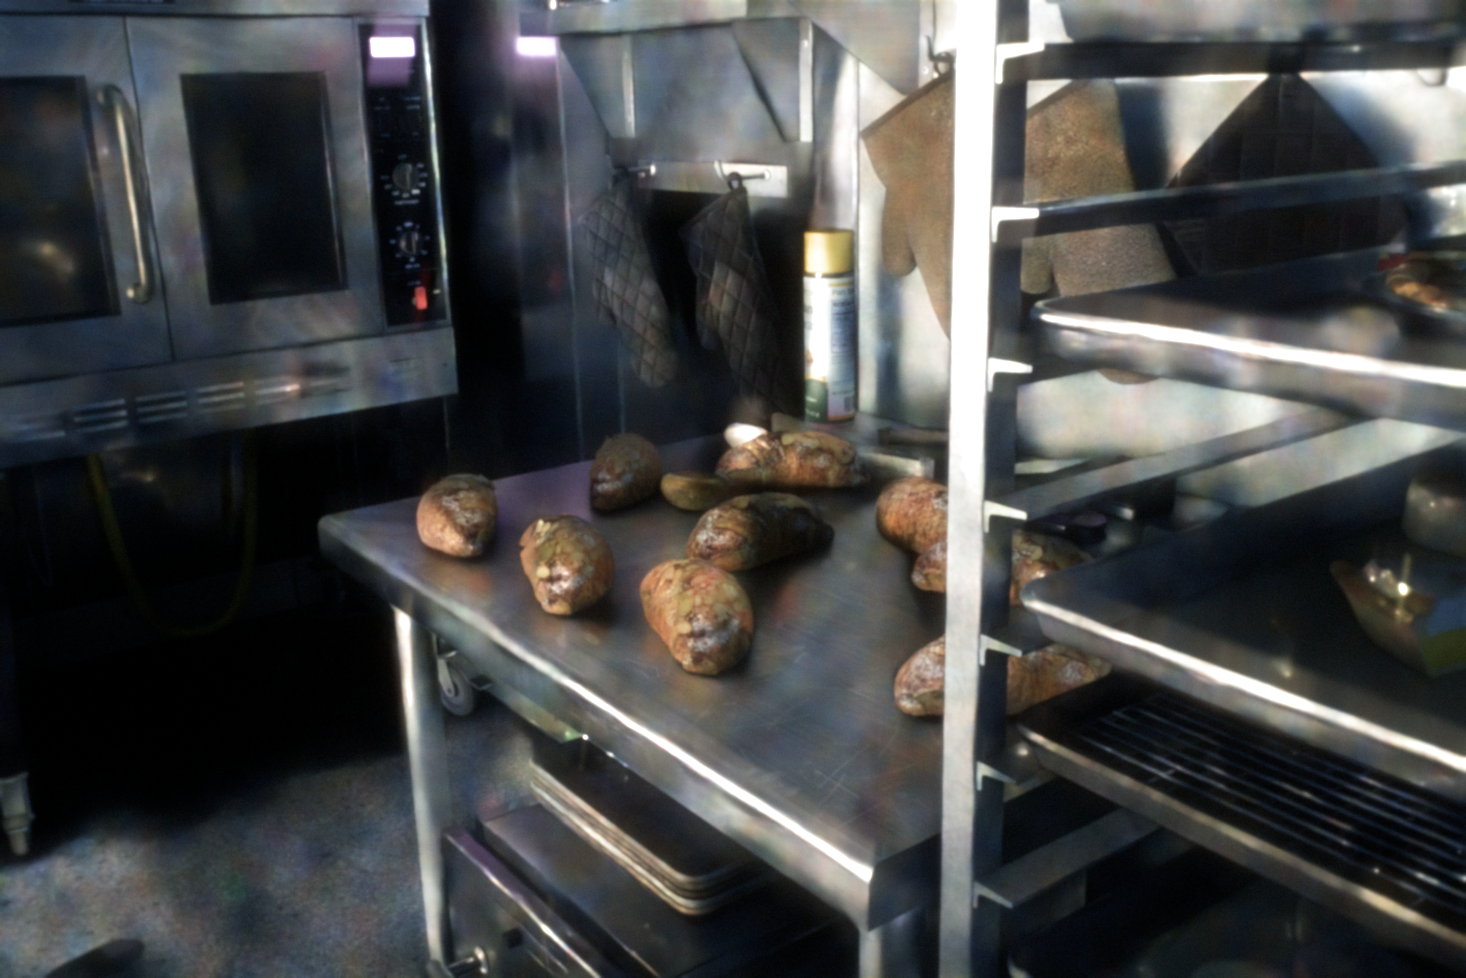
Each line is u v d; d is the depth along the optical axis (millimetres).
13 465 2318
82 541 3334
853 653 1074
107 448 2404
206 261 2434
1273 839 661
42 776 2798
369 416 3445
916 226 1650
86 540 3339
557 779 1468
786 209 1962
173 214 2385
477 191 2731
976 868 771
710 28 2025
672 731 952
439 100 2790
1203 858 887
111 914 2315
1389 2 508
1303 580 786
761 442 1509
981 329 685
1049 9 1528
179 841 2538
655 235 2247
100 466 3269
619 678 1040
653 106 2181
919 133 1620
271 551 3630
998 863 783
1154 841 1635
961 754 758
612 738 1005
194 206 2403
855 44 1629
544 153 2488
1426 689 644
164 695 3165
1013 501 706
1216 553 813
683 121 2124
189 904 2338
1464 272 651
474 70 2645
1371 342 685
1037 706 754
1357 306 791
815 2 1580
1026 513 686
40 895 2376
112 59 2275
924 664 951
